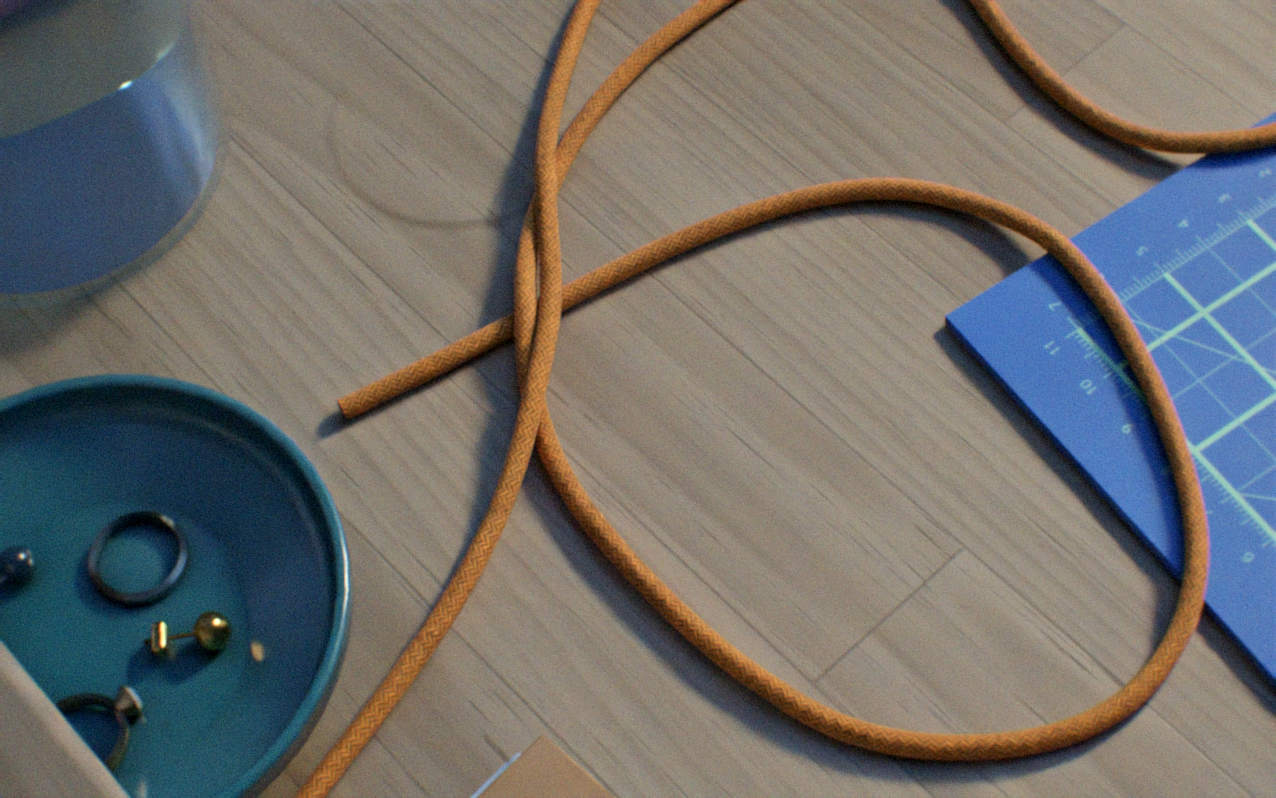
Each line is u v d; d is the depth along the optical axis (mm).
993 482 474
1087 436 475
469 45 549
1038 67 530
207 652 456
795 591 462
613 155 528
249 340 503
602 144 530
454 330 502
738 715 447
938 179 519
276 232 520
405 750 446
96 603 464
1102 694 446
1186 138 513
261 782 425
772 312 501
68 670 455
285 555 463
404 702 452
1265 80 531
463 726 449
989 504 471
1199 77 533
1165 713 443
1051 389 482
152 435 479
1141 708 444
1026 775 437
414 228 519
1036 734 436
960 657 452
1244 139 511
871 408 486
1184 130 524
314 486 458
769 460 480
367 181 527
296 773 445
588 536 472
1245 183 510
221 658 455
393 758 446
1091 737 441
